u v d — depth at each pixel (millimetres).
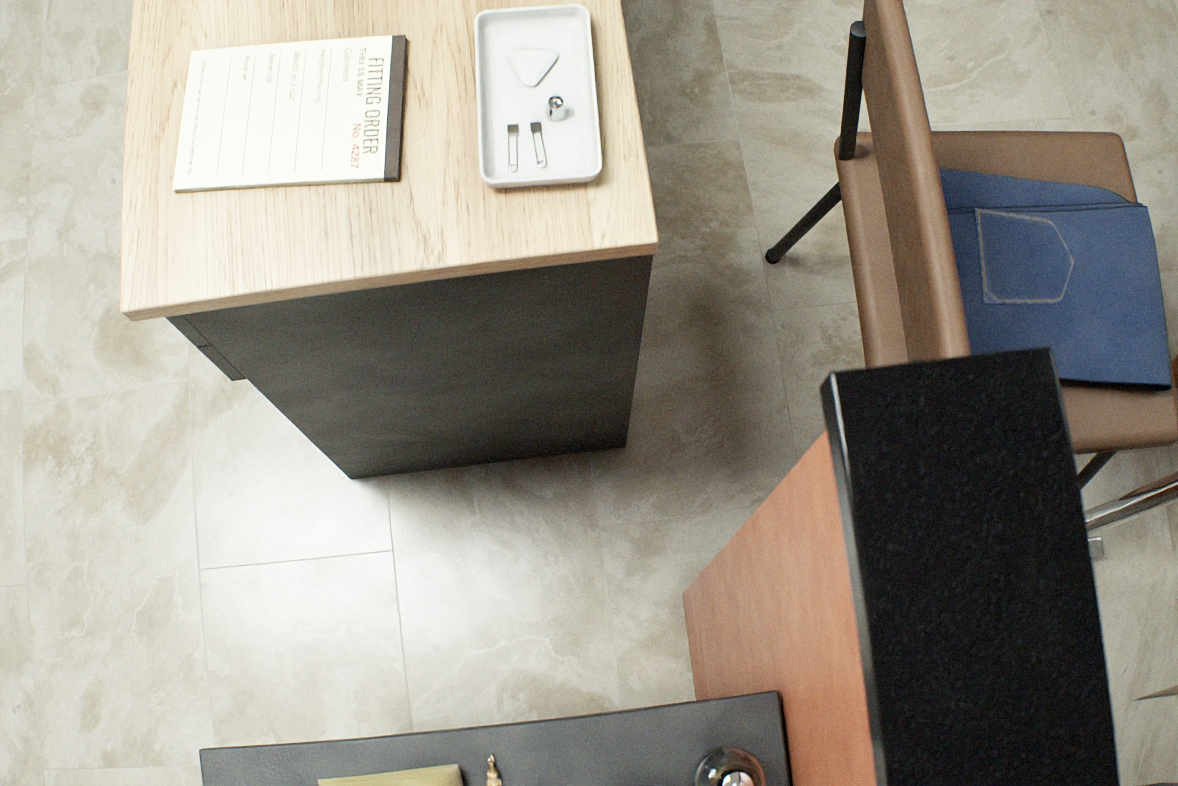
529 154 996
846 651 702
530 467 1822
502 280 1060
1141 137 1955
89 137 1966
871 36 1115
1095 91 1976
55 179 1948
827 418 626
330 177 987
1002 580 585
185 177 989
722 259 1898
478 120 984
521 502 1810
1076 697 570
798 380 1851
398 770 930
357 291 1039
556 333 1231
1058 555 588
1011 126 1956
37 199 1940
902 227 1097
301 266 978
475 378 1357
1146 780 1691
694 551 1790
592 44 1025
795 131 1952
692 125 1955
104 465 1826
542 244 980
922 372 611
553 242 980
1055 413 605
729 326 1872
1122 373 1345
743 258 1899
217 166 991
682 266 1896
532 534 1798
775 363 1858
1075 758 562
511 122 1004
